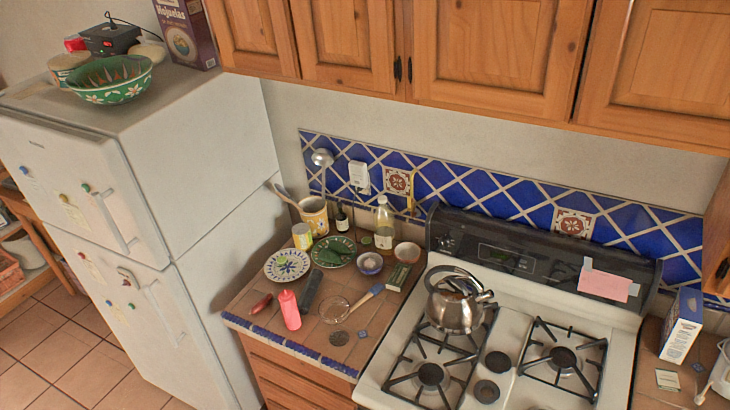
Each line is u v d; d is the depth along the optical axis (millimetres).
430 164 1744
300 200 2248
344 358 1625
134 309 2016
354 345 1665
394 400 1499
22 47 2644
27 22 2478
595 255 1540
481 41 1060
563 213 1594
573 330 1648
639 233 1508
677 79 921
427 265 1929
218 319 1984
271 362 1948
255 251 2093
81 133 1410
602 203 1507
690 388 1452
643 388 1463
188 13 1574
